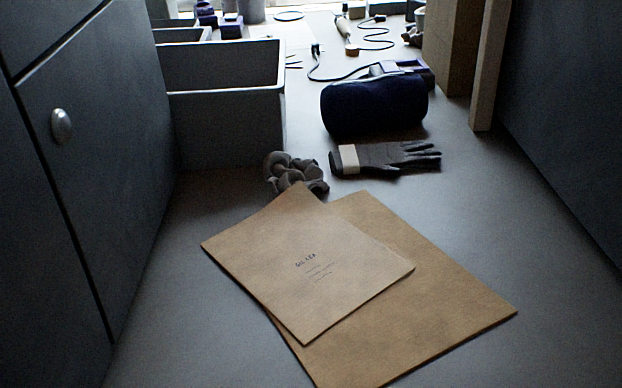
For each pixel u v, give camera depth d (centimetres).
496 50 102.3
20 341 44.6
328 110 110.5
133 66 75.9
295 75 147.4
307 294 74.4
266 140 103.2
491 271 77.2
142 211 75.2
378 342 67.1
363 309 71.8
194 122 100.7
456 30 119.5
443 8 126.1
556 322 69.1
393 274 76.7
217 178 103.6
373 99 109.7
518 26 96.2
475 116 109.7
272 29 184.6
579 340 66.7
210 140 102.9
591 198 75.0
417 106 112.4
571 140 79.4
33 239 47.0
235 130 101.8
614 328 68.1
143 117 78.5
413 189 96.1
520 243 82.1
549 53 84.9
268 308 72.6
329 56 158.6
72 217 54.2
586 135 75.3
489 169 100.2
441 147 108.4
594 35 72.5
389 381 62.6
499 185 95.6
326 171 103.3
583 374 62.8
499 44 101.7
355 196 94.7
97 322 58.8
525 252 80.3
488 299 72.3
